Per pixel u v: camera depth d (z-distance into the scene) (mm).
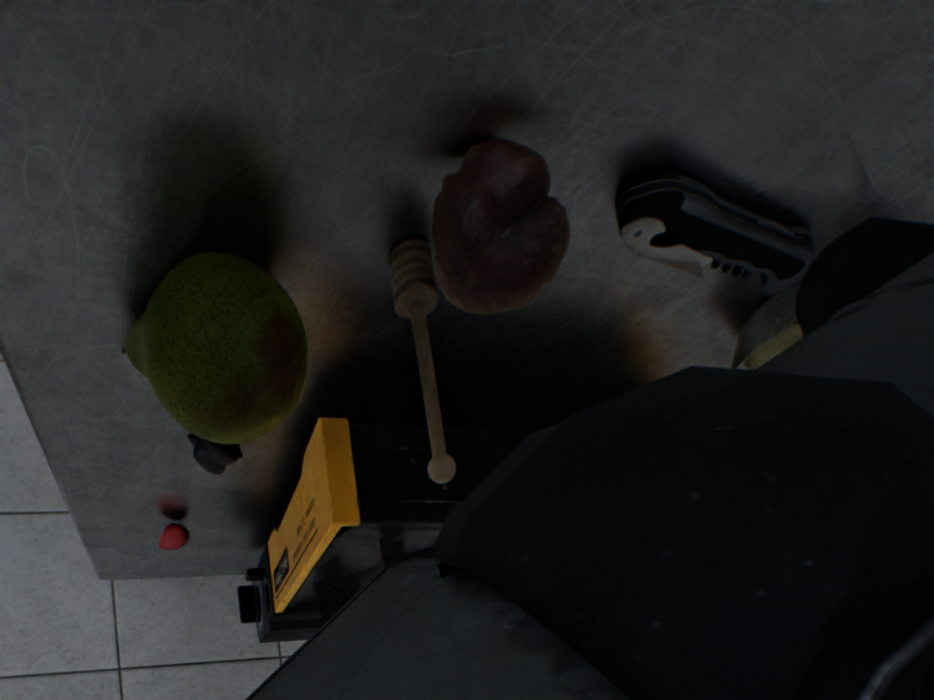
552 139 219
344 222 248
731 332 349
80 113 191
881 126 221
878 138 226
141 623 732
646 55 190
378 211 244
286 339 246
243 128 204
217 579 762
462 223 225
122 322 291
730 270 297
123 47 174
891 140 227
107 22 167
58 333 293
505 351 348
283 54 181
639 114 211
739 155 231
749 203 255
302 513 429
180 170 216
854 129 221
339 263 270
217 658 751
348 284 283
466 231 226
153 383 253
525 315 318
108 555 611
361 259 269
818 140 226
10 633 694
